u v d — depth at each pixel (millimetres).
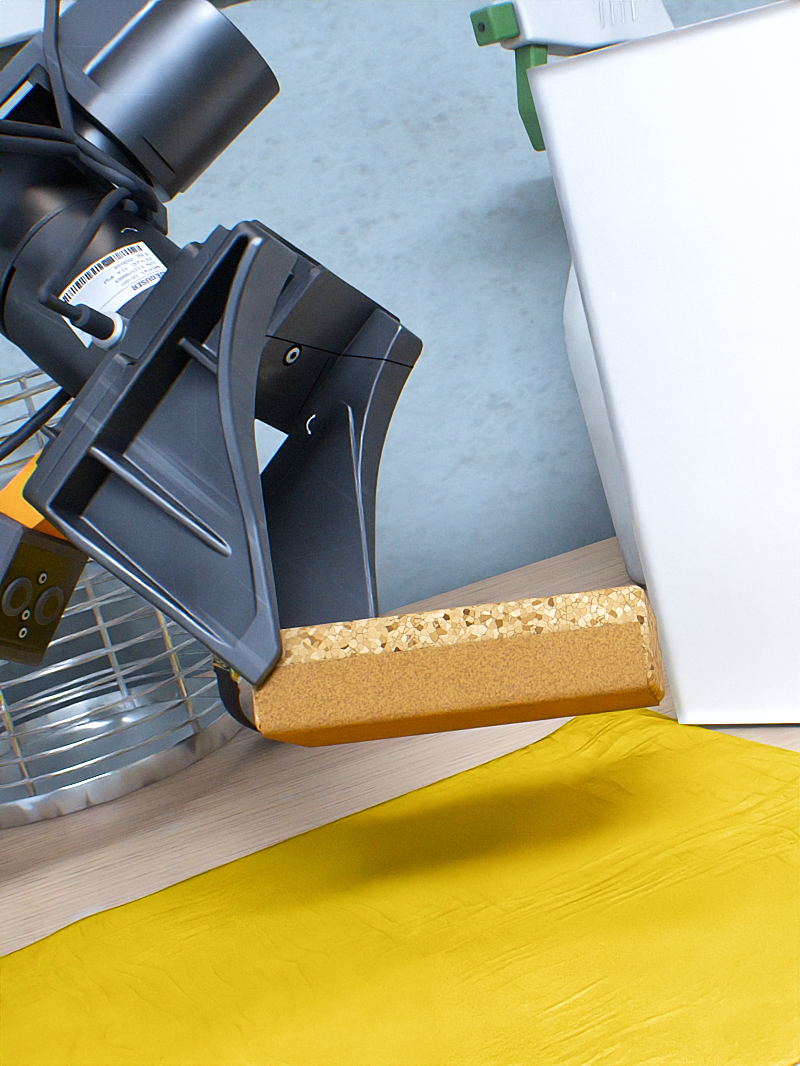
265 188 977
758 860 574
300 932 606
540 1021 505
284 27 969
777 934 521
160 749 858
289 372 616
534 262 1028
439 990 539
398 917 599
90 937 642
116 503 559
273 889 650
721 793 631
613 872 592
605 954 536
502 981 535
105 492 560
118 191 596
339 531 621
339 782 750
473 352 1024
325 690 547
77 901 688
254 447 555
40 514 597
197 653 920
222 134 638
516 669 546
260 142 973
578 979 525
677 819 621
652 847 604
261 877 663
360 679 547
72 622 974
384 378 633
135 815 773
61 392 646
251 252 542
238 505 551
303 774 771
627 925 552
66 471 545
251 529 547
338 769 766
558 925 564
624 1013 498
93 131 620
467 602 984
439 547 1032
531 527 1047
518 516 1044
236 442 545
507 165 1016
